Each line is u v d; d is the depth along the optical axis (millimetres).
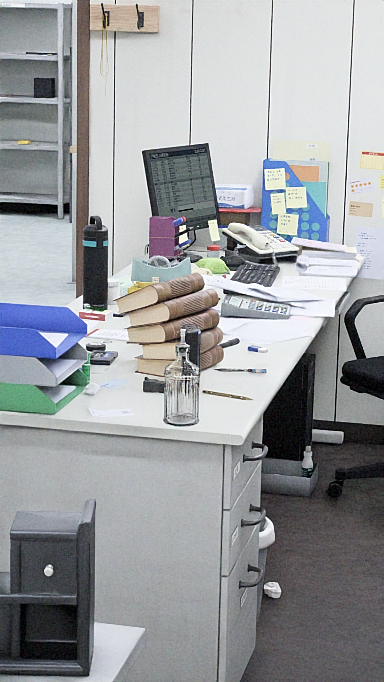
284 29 5425
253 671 3759
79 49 5613
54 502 3420
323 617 4095
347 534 4732
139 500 3369
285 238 5506
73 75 8432
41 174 11451
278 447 5467
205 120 5568
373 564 4486
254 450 3584
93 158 5703
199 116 5570
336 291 4865
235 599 3475
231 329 4259
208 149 5430
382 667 3797
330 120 5460
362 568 4453
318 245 5382
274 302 4667
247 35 5461
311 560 4507
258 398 3554
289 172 5448
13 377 3372
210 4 5467
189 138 5601
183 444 3314
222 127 5559
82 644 2081
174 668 3443
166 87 5575
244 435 3272
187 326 3570
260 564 3974
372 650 3895
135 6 5516
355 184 5490
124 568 3416
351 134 5453
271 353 4004
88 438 3365
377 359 5059
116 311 4488
